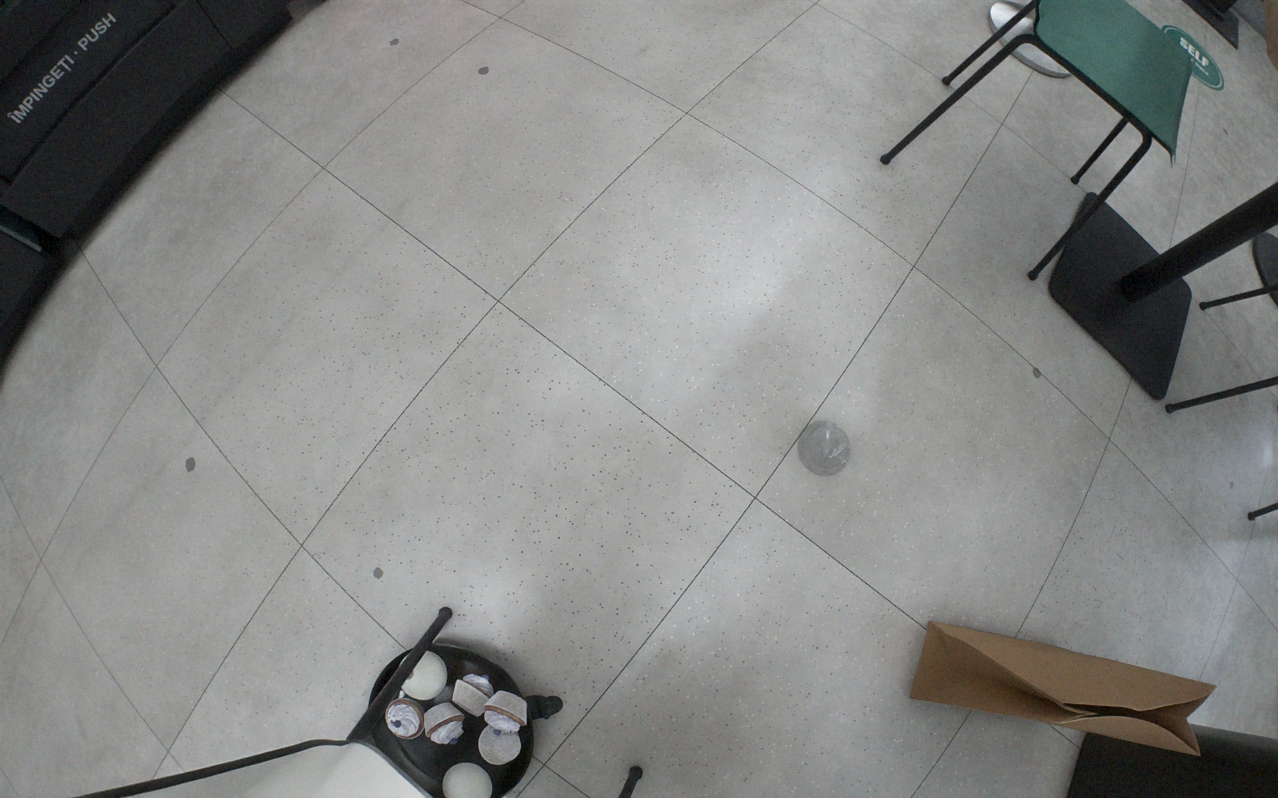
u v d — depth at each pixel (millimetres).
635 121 1090
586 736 850
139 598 846
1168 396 1020
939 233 1065
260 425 931
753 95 1119
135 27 767
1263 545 956
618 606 896
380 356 966
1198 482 981
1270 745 486
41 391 919
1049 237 1084
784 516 936
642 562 912
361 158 1055
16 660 784
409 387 956
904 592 916
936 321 1022
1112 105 660
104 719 784
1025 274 1058
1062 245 937
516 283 1003
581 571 906
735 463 951
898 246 1053
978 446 974
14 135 666
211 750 796
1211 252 789
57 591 830
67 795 732
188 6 832
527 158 1062
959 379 1000
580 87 1107
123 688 803
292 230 1016
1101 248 1071
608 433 953
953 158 1112
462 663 861
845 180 1080
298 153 1058
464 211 1032
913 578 921
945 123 1135
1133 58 670
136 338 956
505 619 884
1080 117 1183
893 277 1037
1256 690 880
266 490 907
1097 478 972
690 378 978
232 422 929
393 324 979
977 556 932
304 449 926
